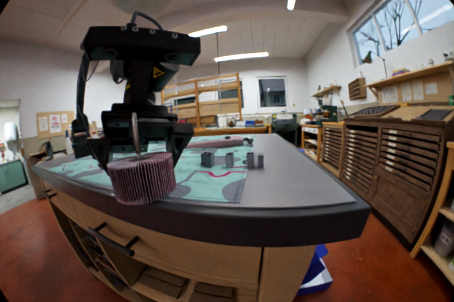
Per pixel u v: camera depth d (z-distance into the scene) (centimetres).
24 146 107.9
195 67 499.7
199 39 13.4
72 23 106.3
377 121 100.0
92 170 25.3
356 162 148.2
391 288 29.7
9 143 125.9
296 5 152.3
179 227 12.9
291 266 15.6
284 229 10.8
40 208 108.3
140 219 14.1
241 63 466.5
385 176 89.9
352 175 150.6
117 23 170.2
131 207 14.0
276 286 17.1
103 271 40.3
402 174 68.5
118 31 8.6
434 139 36.5
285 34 285.9
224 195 14.5
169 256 20.4
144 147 20.1
